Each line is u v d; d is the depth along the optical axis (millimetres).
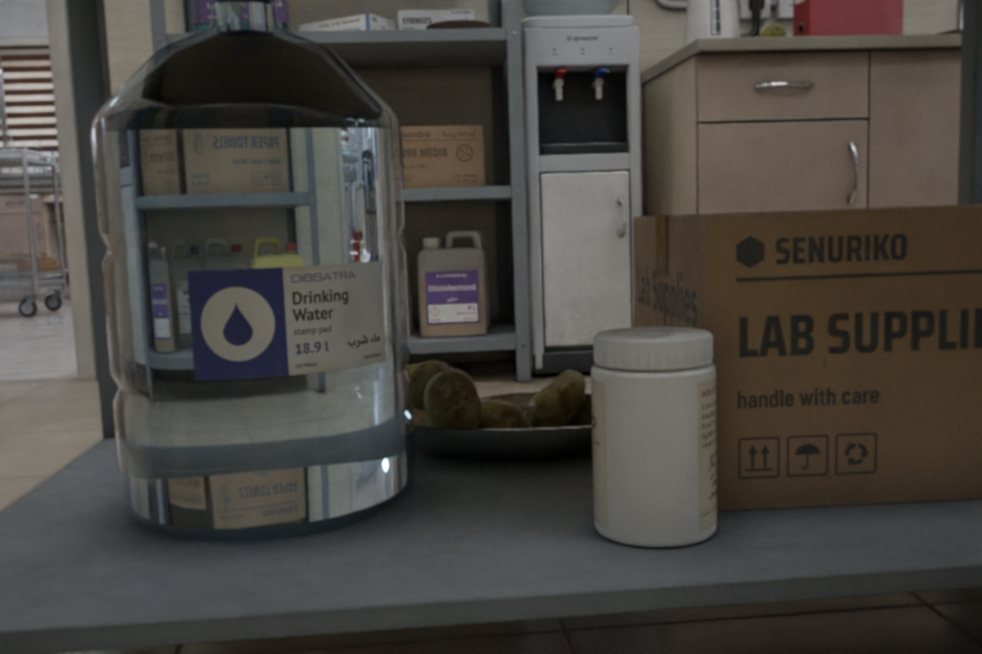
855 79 2400
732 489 793
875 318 780
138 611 626
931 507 786
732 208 2409
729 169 2397
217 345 727
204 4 2527
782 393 784
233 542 758
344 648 965
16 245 8285
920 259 776
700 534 714
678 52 2476
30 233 5001
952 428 794
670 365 693
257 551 735
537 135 2496
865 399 788
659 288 934
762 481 793
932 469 798
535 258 2531
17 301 6391
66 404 2418
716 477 737
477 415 962
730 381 782
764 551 697
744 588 645
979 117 1220
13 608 638
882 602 1033
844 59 2392
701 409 704
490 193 2451
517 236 2467
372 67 2760
